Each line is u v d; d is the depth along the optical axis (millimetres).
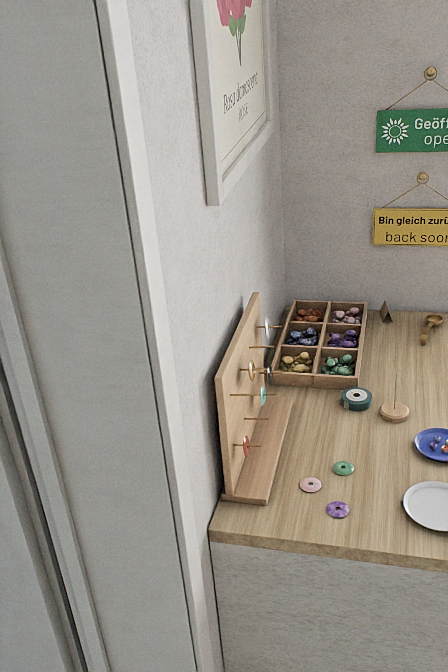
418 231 1702
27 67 693
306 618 1226
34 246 800
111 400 892
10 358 898
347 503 1198
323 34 1543
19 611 1173
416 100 1566
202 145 1021
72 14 656
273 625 1257
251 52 1265
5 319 851
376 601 1160
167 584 1054
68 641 1223
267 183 1552
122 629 1142
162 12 831
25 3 662
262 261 1542
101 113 699
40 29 671
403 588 1129
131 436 916
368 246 1769
